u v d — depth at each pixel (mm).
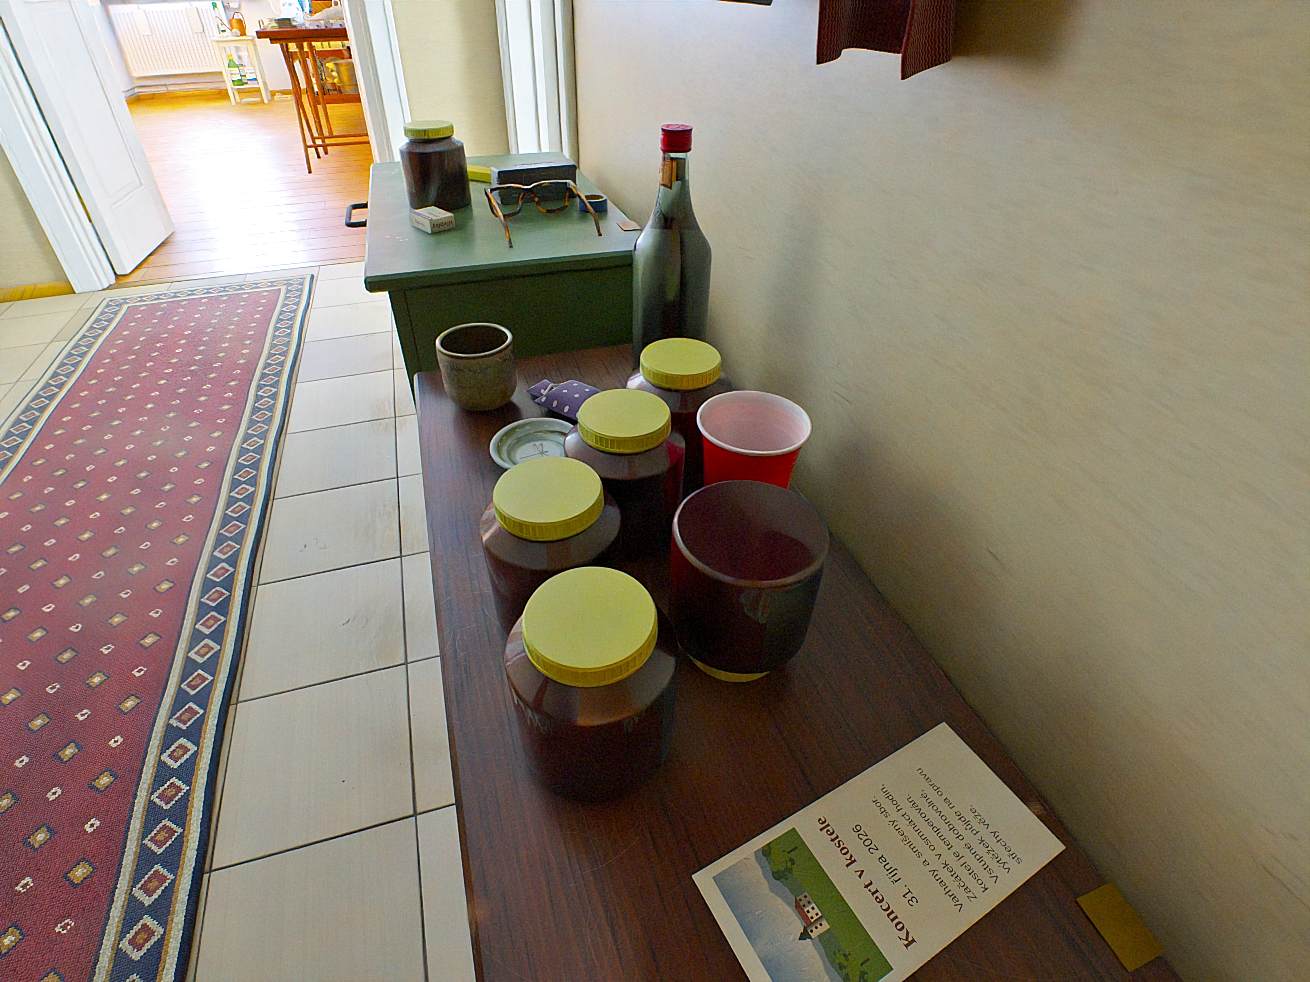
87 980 673
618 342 1005
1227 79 282
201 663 1001
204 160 3741
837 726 452
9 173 1927
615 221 1019
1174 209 317
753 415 581
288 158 3767
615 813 402
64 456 1426
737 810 405
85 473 1379
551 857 381
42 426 1516
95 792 839
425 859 799
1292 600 298
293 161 3706
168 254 2475
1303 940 314
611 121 1194
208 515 1280
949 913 357
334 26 3159
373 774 883
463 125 2276
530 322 939
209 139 4230
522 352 963
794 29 597
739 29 692
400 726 941
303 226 2747
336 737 924
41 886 745
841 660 496
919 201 490
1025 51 378
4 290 2096
